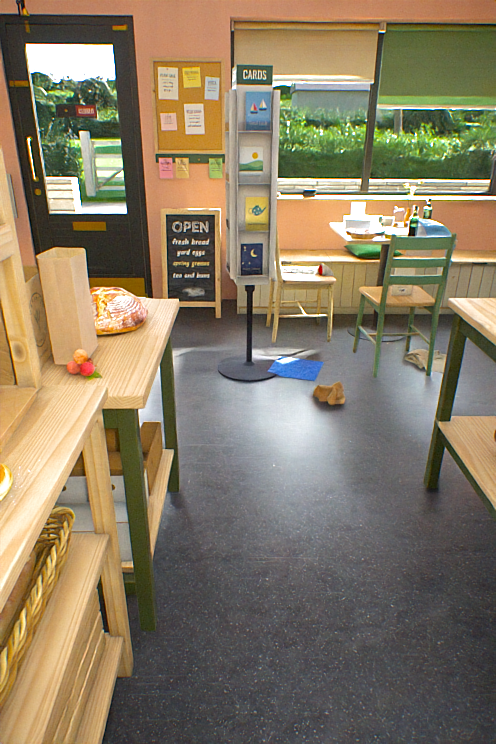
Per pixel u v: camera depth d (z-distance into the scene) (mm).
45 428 912
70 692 1064
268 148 2647
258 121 2565
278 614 1579
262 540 1867
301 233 4379
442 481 2194
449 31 3924
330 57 3979
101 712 1150
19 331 976
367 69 4016
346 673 1407
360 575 1721
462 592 1660
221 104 3950
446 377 1944
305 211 4304
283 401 2845
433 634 1519
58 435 892
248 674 1402
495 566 1761
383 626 1542
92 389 1053
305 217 4324
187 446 2427
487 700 1342
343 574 1724
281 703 1331
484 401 2861
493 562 1778
